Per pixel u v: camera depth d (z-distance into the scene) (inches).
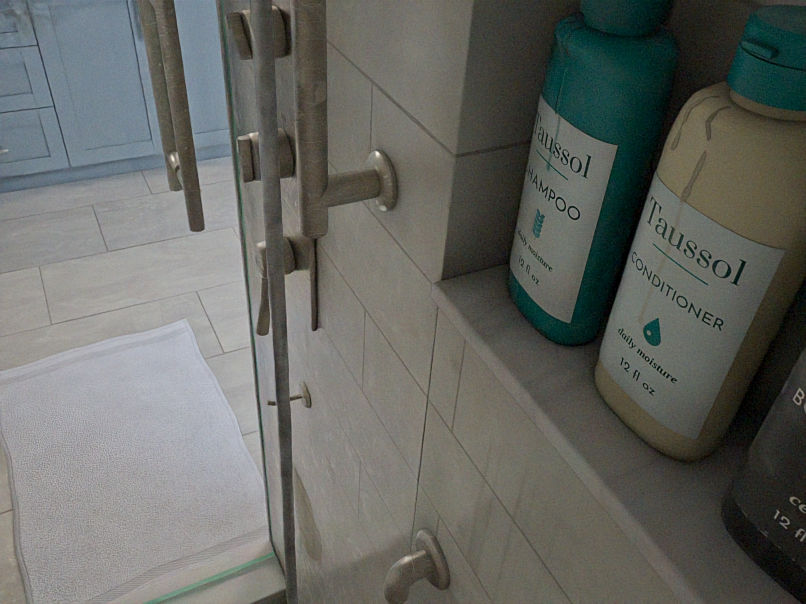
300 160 19.17
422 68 17.37
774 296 12.14
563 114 14.83
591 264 15.80
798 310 14.42
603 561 15.57
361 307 25.42
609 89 13.60
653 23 13.40
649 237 13.55
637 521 13.77
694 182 12.25
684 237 12.72
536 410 15.90
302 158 19.09
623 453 15.01
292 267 30.50
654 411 14.61
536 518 17.76
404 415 24.21
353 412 29.38
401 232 20.79
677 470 14.75
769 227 11.43
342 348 28.60
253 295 41.35
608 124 13.92
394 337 23.29
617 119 13.77
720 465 14.92
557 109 14.98
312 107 18.15
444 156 17.45
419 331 21.37
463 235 18.67
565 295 16.47
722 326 12.71
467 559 22.35
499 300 18.67
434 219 18.73
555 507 16.81
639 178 14.65
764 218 11.41
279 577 55.75
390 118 19.61
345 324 27.52
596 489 14.56
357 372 27.63
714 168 11.83
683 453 14.67
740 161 11.34
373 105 20.39
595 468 14.66
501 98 16.63
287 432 25.72
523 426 17.22
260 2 16.34
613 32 13.57
